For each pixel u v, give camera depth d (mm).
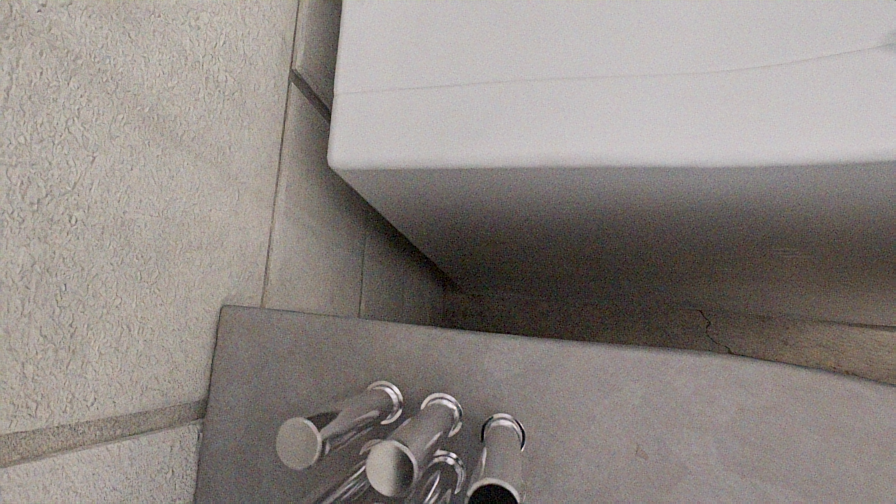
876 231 258
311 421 121
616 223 294
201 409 244
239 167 260
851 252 306
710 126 188
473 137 221
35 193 151
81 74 166
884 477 152
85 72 167
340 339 212
